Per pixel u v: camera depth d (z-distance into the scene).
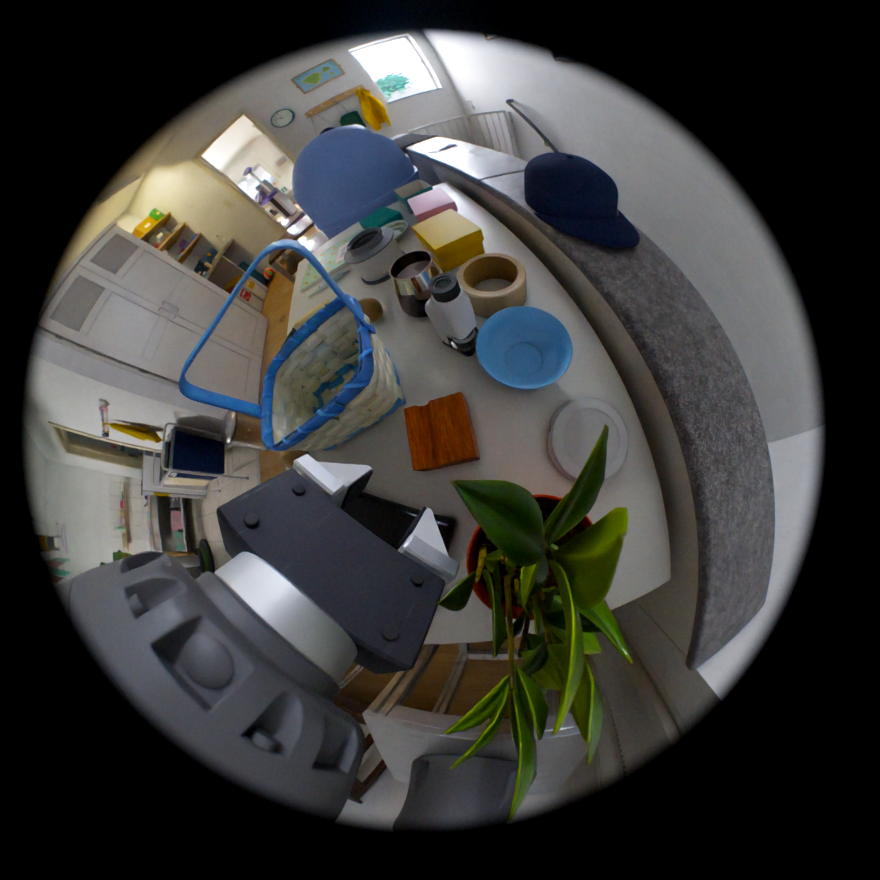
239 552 0.066
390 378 0.257
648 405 0.201
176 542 1.747
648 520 0.173
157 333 0.826
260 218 1.610
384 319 0.360
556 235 0.218
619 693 0.184
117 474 1.282
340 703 0.709
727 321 0.338
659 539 0.160
